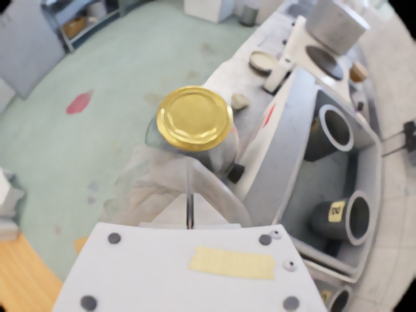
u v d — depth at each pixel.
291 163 0.180
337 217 0.181
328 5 0.333
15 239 0.862
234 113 0.394
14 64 0.928
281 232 0.068
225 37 1.840
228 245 0.063
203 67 1.607
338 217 0.179
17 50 0.862
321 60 0.420
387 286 0.139
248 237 0.067
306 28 0.527
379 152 0.214
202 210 0.110
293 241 0.153
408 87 0.249
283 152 0.184
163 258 0.055
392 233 0.212
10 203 0.866
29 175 1.096
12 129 1.206
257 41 0.512
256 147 0.250
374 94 0.457
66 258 0.940
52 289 0.809
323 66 0.409
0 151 1.105
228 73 0.436
